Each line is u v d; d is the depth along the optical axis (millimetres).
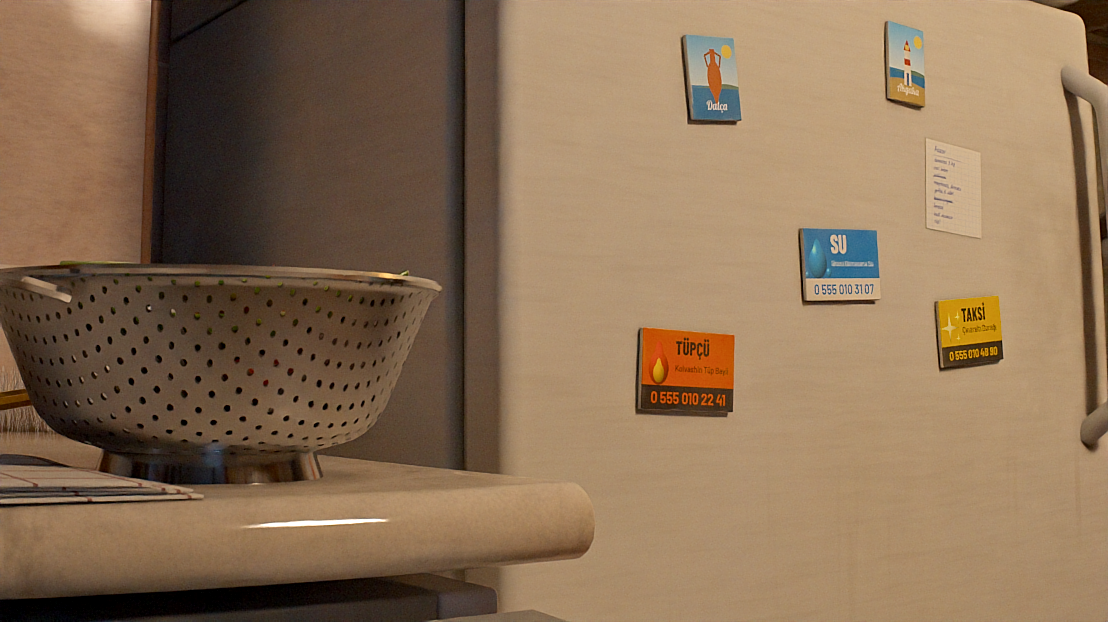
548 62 900
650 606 888
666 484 909
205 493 526
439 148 938
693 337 932
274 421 561
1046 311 1179
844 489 1004
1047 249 1191
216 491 536
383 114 1010
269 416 559
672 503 909
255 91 1218
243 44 1252
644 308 918
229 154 1257
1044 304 1178
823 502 990
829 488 995
